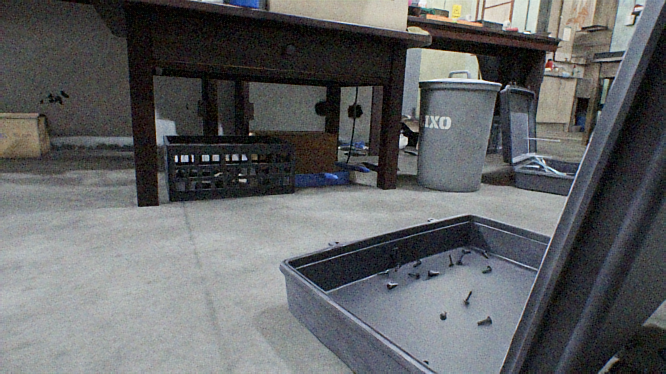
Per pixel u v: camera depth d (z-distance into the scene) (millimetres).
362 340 412
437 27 2226
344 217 1038
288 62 1149
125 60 1994
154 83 2075
